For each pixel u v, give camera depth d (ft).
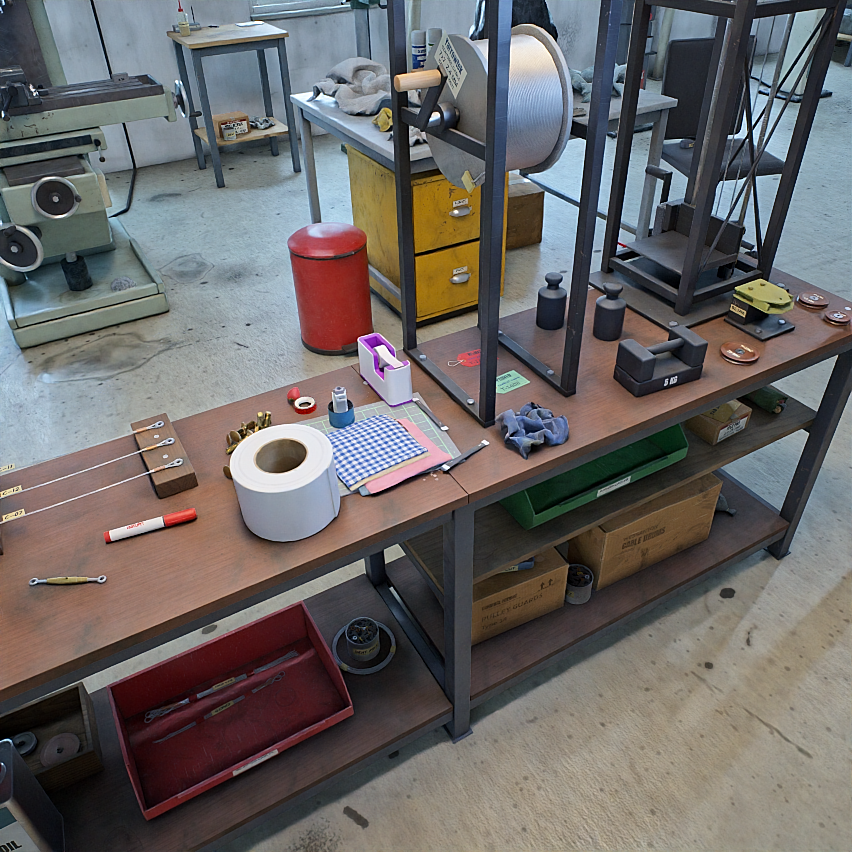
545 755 5.244
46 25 9.689
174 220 13.423
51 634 3.234
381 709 5.076
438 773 5.158
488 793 5.039
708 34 21.790
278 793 4.632
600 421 4.364
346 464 4.011
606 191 14.082
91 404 8.838
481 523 5.017
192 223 13.289
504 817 4.911
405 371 4.404
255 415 4.493
